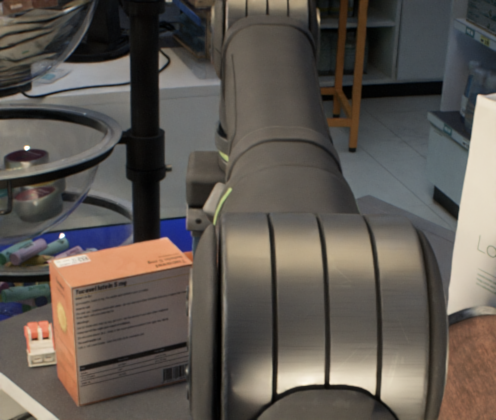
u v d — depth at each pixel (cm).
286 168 53.6
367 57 518.4
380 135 460.7
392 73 497.0
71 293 90.0
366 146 447.9
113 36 190.1
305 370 40.2
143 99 138.7
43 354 100.4
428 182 418.9
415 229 43.0
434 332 41.2
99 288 91.2
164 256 95.7
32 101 166.6
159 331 96.5
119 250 96.2
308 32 71.4
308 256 41.0
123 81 175.7
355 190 406.7
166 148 179.5
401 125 473.8
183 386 99.9
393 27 487.7
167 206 185.0
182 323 97.4
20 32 124.8
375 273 41.1
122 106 172.8
